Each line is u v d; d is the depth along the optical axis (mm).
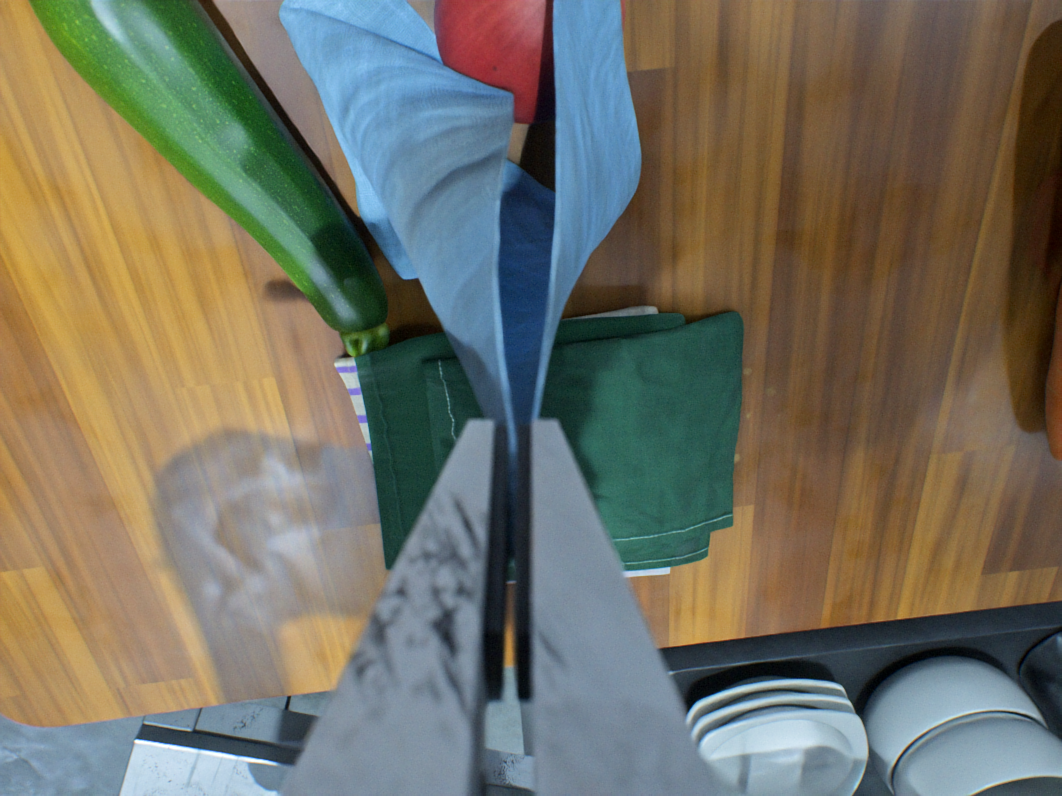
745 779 838
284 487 422
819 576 490
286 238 314
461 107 199
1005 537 487
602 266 374
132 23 261
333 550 447
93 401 387
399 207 191
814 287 389
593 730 62
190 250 353
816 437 436
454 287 144
